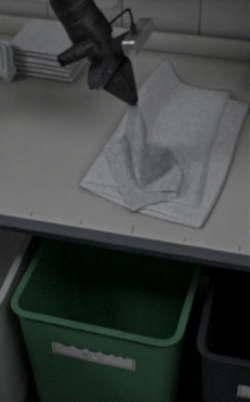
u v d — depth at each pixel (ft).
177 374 6.229
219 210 4.738
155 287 6.711
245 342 6.782
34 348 5.878
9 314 6.076
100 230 4.626
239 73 6.012
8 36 6.543
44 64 5.882
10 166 5.117
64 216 4.715
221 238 4.541
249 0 5.915
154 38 6.234
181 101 5.591
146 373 5.677
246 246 4.484
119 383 5.872
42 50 5.804
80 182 4.913
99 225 4.646
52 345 5.773
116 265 6.684
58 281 6.562
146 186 4.776
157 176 4.871
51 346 5.793
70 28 4.261
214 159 5.098
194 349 7.596
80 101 5.729
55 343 5.748
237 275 6.323
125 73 4.487
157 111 5.415
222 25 6.107
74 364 5.871
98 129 5.440
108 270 6.749
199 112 5.487
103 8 6.282
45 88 5.879
